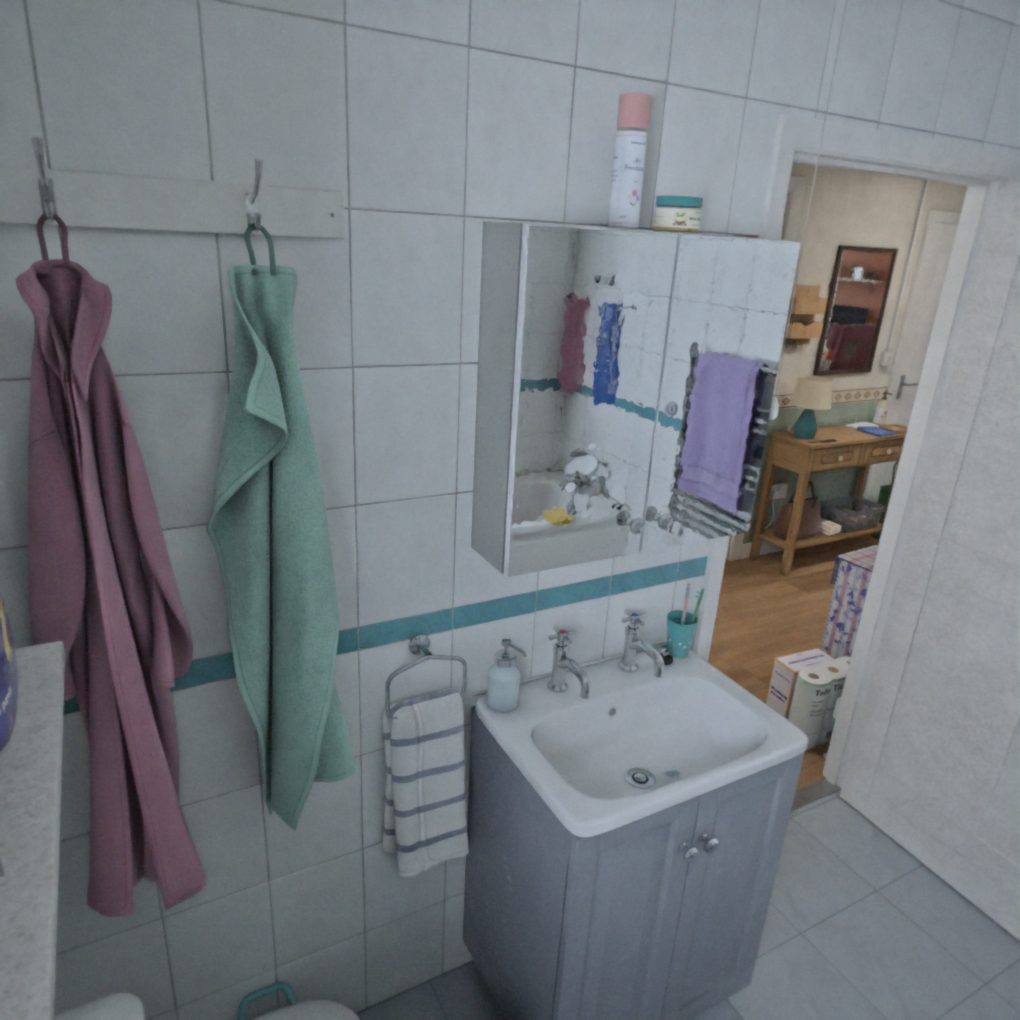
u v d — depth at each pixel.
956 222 4.476
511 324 1.244
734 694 1.695
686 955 1.621
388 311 1.264
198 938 1.506
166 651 1.157
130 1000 0.997
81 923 1.370
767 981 1.939
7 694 0.732
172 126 1.030
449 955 1.898
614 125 1.349
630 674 1.749
